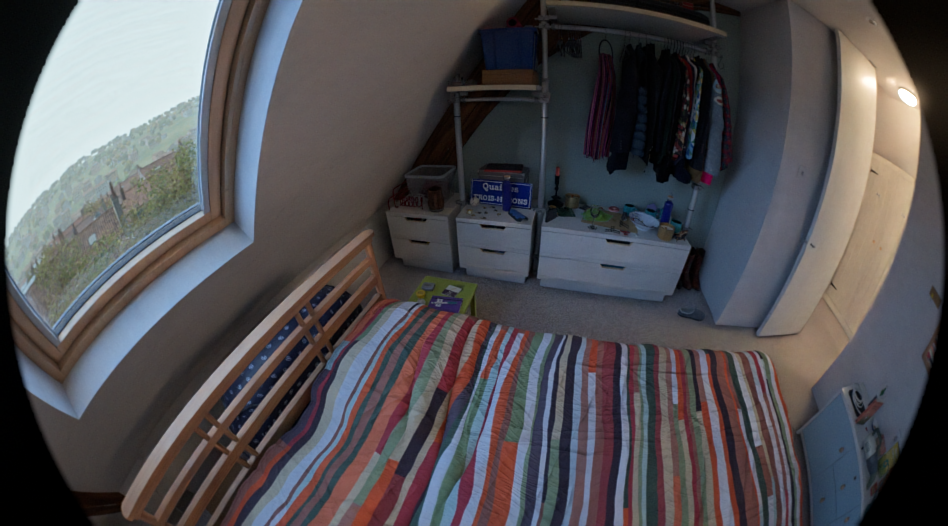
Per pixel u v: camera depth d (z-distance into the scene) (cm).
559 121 199.1
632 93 132.6
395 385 86.2
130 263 47.9
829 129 66.4
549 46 167.0
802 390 93.6
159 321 56.0
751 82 112.6
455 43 132.7
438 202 213.1
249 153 73.0
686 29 102.5
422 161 246.8
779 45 68.5
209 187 74.1
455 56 147.2
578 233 185.7
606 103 152.7
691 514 43.2
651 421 76.0
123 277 44.5
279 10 44.2
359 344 95.6
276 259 129.1
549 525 52.8
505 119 210.8
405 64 111.2
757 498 35.3
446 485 64.8
